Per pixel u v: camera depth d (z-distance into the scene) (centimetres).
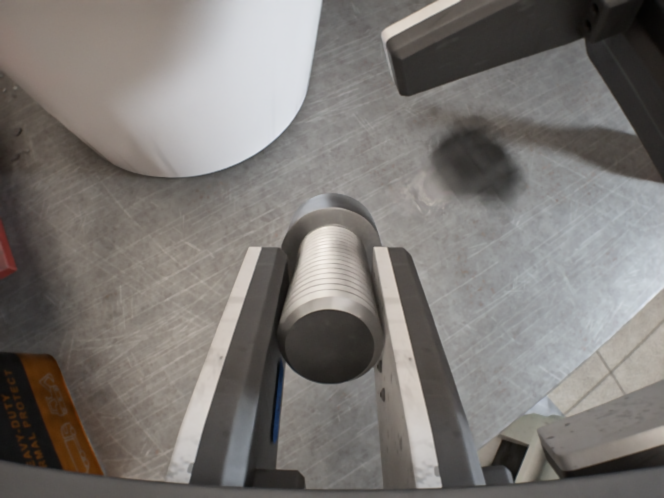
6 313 25.2
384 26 35.5
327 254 8.8
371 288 8.3
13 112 30.0
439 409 5.1
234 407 5.1
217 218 28.6
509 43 9.4
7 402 18.0
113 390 24.5
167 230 28.0
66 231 27.4
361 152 31.2
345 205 11.1
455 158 31.6
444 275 28.6
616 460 5.9
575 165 32.5
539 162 32.3
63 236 27.3
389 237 29.2
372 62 34.0
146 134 22.3
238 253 27.9
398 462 5.4
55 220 27.6
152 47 15.8
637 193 32.3
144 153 24.8
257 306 7.1
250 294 7.4
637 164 33.2
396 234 29.3
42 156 29.0
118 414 24.0
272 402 6.8
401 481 5.1
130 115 20.2
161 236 27.9
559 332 27.9
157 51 16.1
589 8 8.5
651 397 7.1
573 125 33.8
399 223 29.6
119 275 26.8
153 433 23.9
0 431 16.5
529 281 29.0
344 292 6.9
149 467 23.2
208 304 26.7
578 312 28.5
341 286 7.2
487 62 10.0
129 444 23.5
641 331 116.7
